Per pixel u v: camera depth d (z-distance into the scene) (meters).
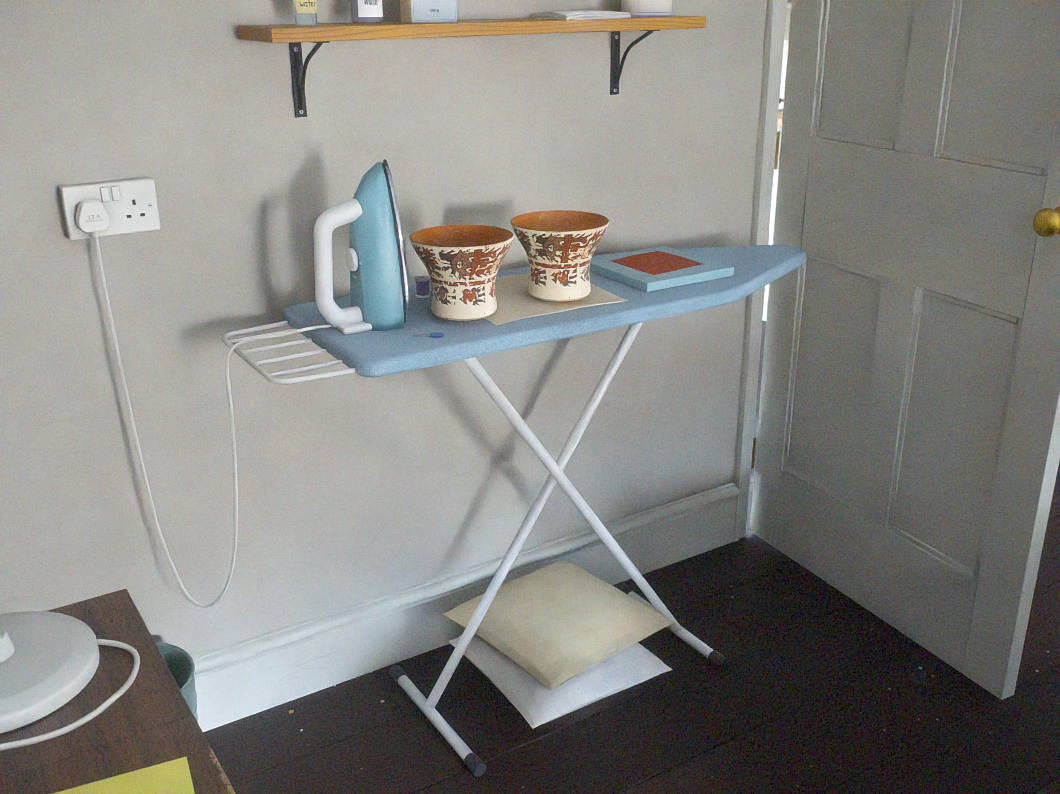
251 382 2.011
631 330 2.185
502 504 2.435
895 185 2.248
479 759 2.049
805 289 2.573
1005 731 2.157
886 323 2.340
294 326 1.875
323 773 2.053
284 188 1.930
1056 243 1.932
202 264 1.891
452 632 2.448
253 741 2.141
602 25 1.989
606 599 2.283
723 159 2.476
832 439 2.581
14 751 0.988
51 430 1.838
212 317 1.931
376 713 2.221
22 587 1.895
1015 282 2.025
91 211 1.708
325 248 1.725
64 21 1.657
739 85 2.433
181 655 1.998
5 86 1.641
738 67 2.415
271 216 1.933
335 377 2.104
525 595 2.288
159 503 1.986
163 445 1.955
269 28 1.673
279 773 2.053
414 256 2.116
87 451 1.883
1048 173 1.922
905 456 2.375
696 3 2.298
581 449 2.514
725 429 2.764
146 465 1.949
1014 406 2.076
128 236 1.808
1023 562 2.122
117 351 1.804
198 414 1.973
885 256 2.308
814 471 2.661
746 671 2.349
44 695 1.033
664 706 2.237
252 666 2.184
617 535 2.651
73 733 1.011
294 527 2.158
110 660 1.120
